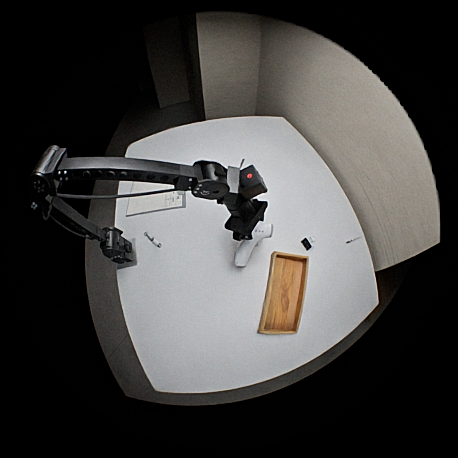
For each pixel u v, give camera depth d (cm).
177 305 55.1
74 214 28.4
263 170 77.8
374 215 55.4
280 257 59.8
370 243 61.8
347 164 66.7
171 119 232.7
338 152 70.2
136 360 96.9
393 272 104.7
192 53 84.1
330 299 52.5
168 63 153.7
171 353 46.8
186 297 56.3
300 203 70.2
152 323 51.8
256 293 56.3
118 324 111.9
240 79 106.3
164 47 106.2
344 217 67.1
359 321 44.9
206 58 74.1
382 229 50.0
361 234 63.0
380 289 101.0
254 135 90.3
